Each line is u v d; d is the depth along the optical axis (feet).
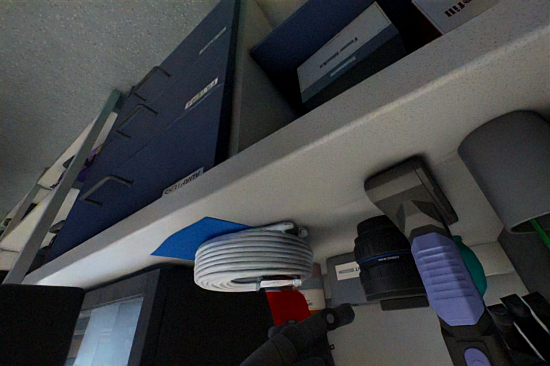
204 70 1.489
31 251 1.920
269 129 1.310
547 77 0.420
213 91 1.233
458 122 0.504
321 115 0.555
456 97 0.444
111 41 2.614
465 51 0.406
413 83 0.441
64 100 3.200
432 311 1.572
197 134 1.114
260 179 0.637
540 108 0.487
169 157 1.201
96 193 1.779
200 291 1.364
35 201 4.670
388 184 0.603
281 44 1.427
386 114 0.467
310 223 0.951
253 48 1.463
